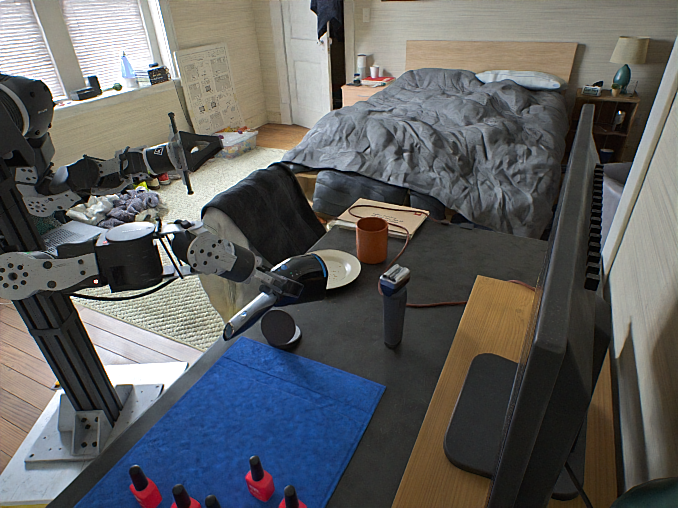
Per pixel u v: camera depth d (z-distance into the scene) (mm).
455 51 3756
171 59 3636
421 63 3931
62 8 2906
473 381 609
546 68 3522
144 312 2094
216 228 1254
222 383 749
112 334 1969
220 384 748
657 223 718
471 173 2180
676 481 176
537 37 3486
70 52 2991
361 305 927
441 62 3852
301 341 838
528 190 2043
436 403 595
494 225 2064
